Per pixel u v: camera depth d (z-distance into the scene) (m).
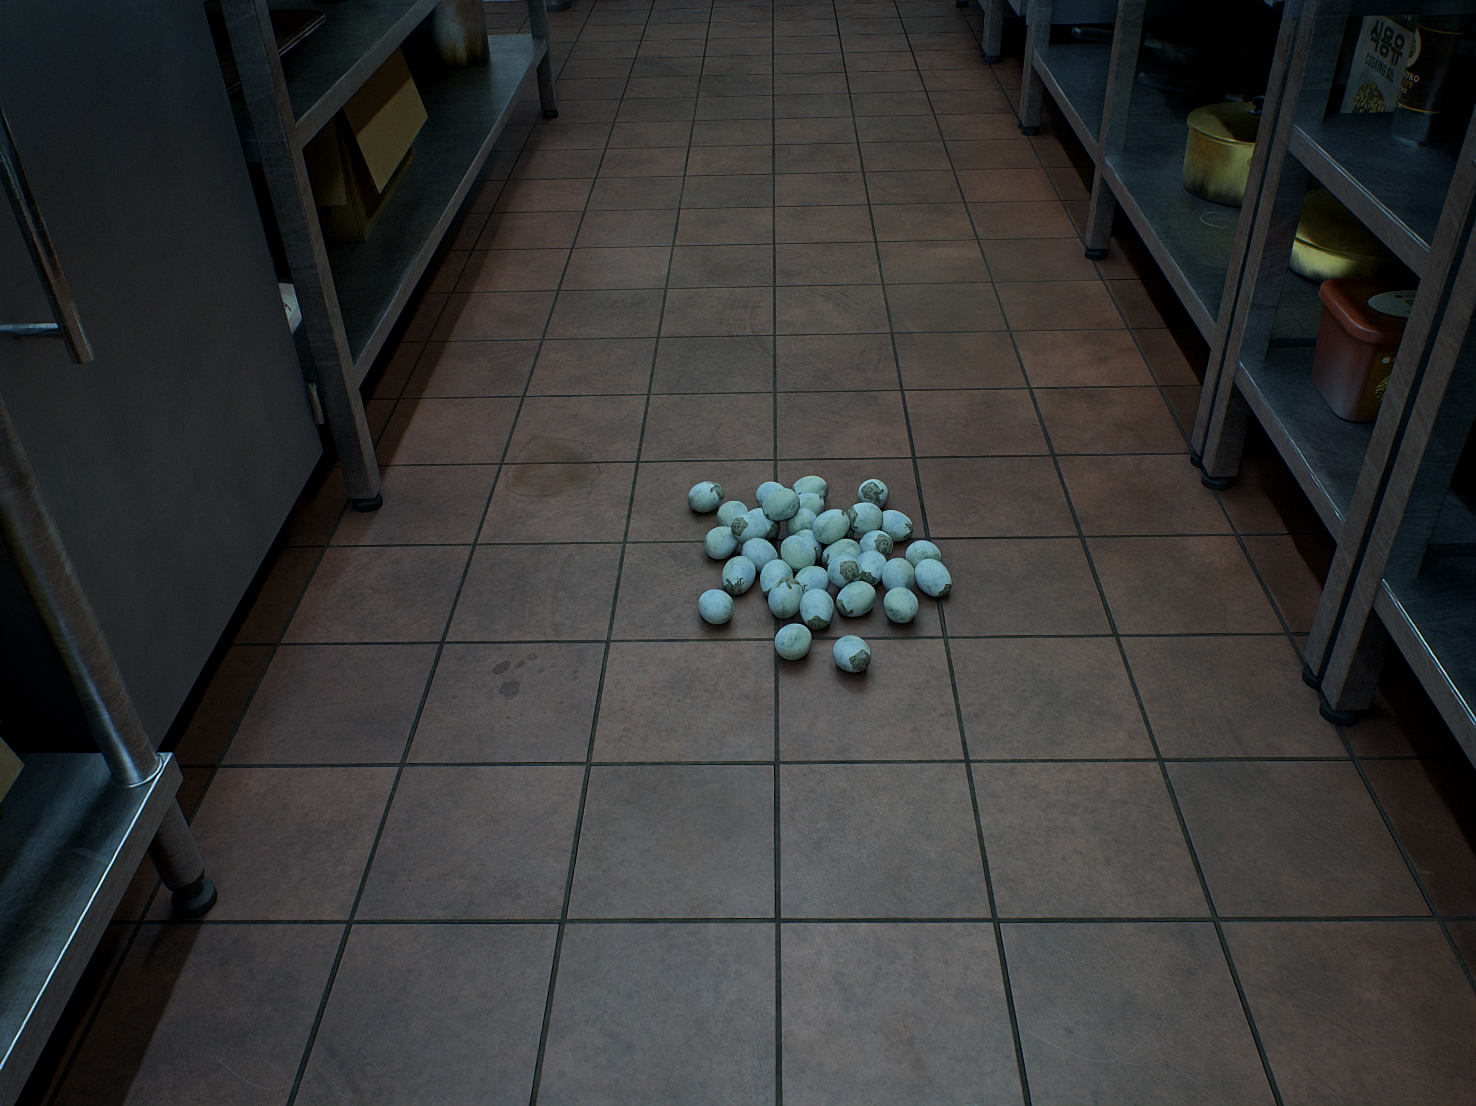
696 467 1.779
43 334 0.967
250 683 1.430
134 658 1.144
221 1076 1.032
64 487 1.036
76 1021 1.078
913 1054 1.029
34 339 0.972
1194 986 1.073
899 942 1.119
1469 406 1.093
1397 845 1.191
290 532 1.677
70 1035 1.067
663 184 2.729
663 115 3.135
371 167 1.925
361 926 1.150
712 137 2.982
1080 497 1.688
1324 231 1.706
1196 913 1.134
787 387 1.964
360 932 1.145
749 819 1.241
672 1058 1.033
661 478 1.758
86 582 1.067
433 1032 1.059
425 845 1.227
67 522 1.040
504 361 2.065
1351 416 1.438
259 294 1.430
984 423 1.855
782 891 1.168
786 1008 1.068
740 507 1.630
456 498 1.732
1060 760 1.294
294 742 1.350
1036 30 2.781
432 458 1.821
